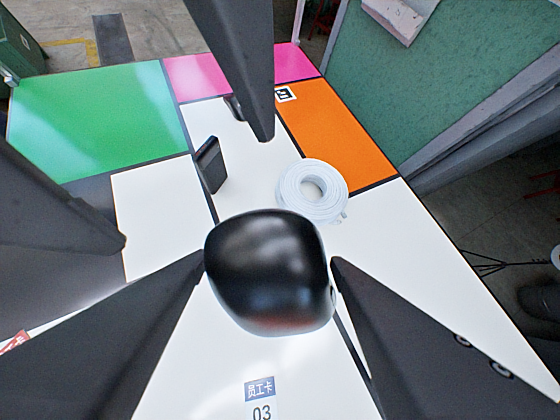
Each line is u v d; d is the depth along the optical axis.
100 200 0.399
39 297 0.319
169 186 0.429
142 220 0.392
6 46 1.222
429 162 0.611
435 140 0.521
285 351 0.329
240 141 0.505
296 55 0.698
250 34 0.068
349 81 0.715
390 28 0.519
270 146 0.509
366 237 0.433
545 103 0.405
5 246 0.344
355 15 0.600
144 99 0.527
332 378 0.320
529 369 0.359
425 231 0.457
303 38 2.399
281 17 2.558
